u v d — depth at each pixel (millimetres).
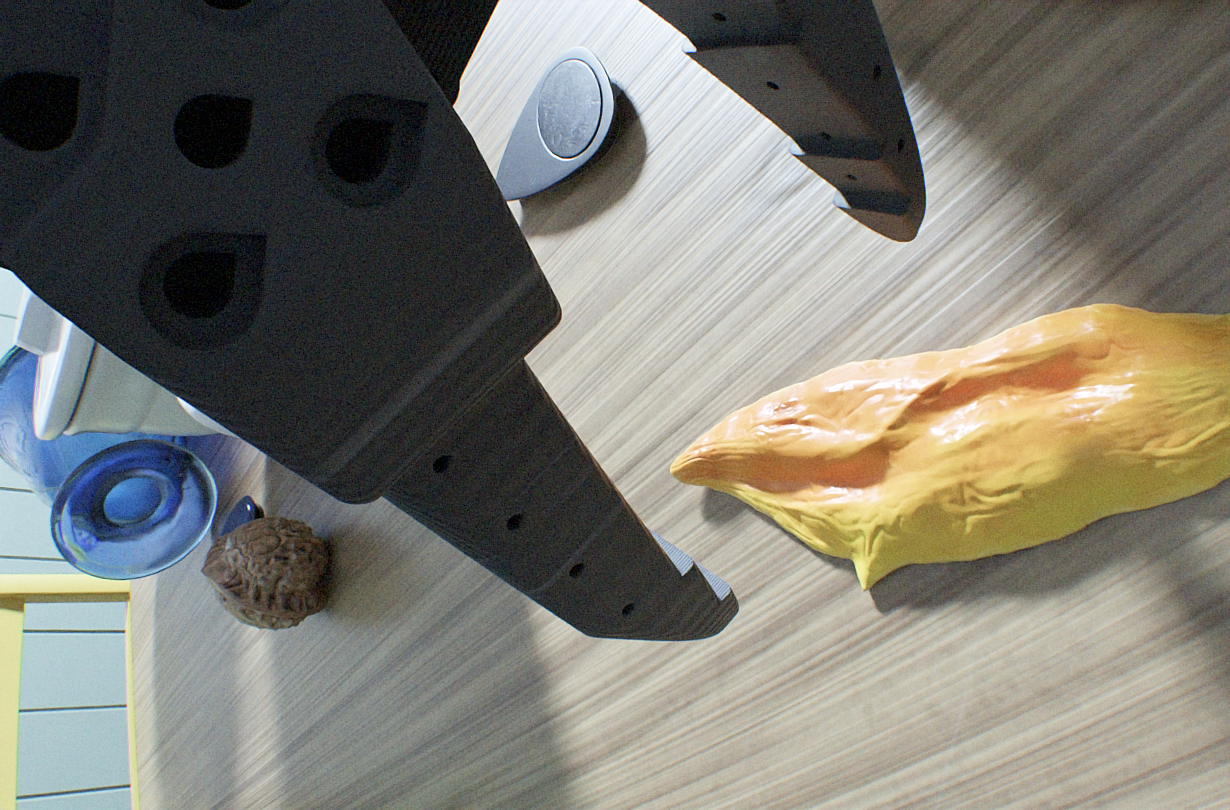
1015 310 107
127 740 937
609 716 149
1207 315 87
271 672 269
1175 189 93
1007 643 99
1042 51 108
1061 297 102
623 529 73
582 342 173
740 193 148
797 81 74
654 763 139
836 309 129
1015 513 97
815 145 88
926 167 120
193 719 328
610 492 70
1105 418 90
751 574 132
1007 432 98
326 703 234
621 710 147
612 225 173
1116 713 88
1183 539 86
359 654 223
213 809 297
